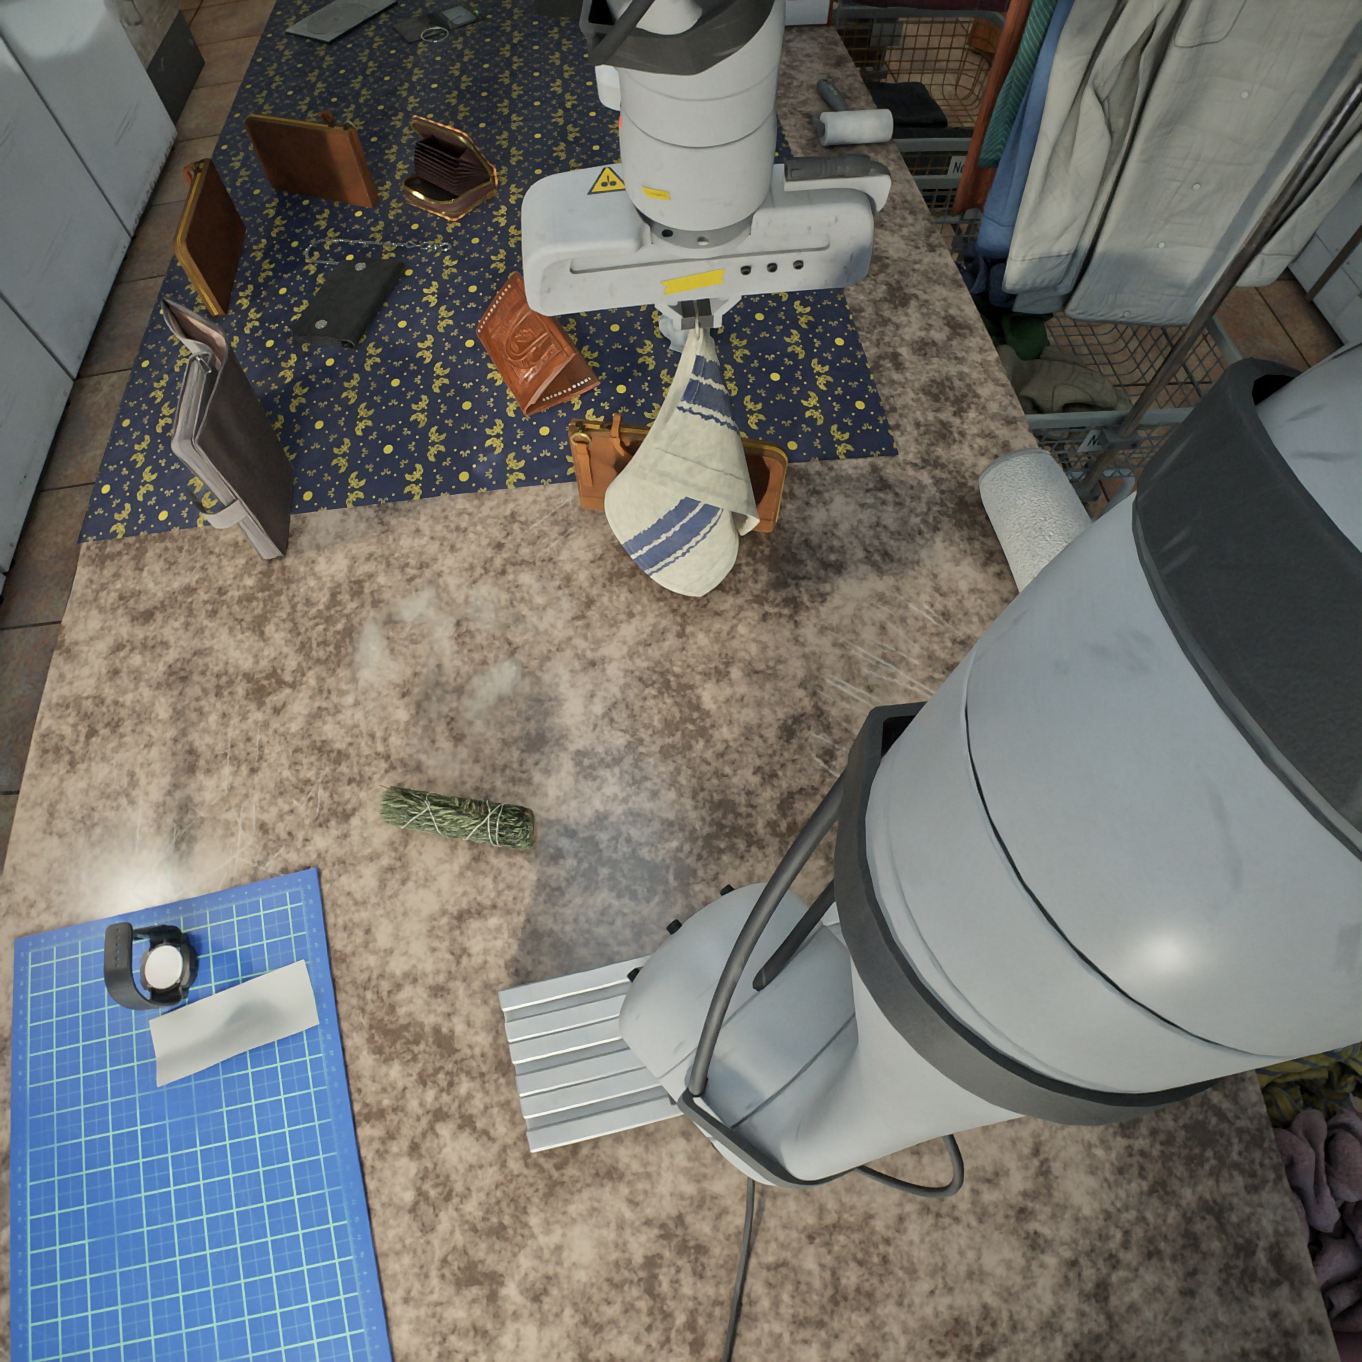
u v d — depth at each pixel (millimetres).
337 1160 557
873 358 913
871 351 919
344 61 1304
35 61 1986
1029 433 858
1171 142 875
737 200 354
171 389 932
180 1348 497
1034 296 1094
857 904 154
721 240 394
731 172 335
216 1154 558
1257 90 807
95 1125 566
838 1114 219
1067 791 102
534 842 672
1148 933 95
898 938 142
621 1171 555
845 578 779
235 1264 523
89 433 2113
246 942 633
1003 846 117
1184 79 788
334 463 864
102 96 2302
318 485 851
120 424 910
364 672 748
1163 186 930
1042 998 115
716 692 730
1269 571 81
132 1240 529
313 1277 520
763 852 663
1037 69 849
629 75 299
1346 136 853
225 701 738
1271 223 810
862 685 728
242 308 995
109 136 2342
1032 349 1403
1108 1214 524
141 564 815
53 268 2074
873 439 856
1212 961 91
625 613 769
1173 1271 504
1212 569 89
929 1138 188
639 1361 496
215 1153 558
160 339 977
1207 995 94
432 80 1252
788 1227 533
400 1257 529
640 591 779
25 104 1950
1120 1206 526
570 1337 504
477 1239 534
